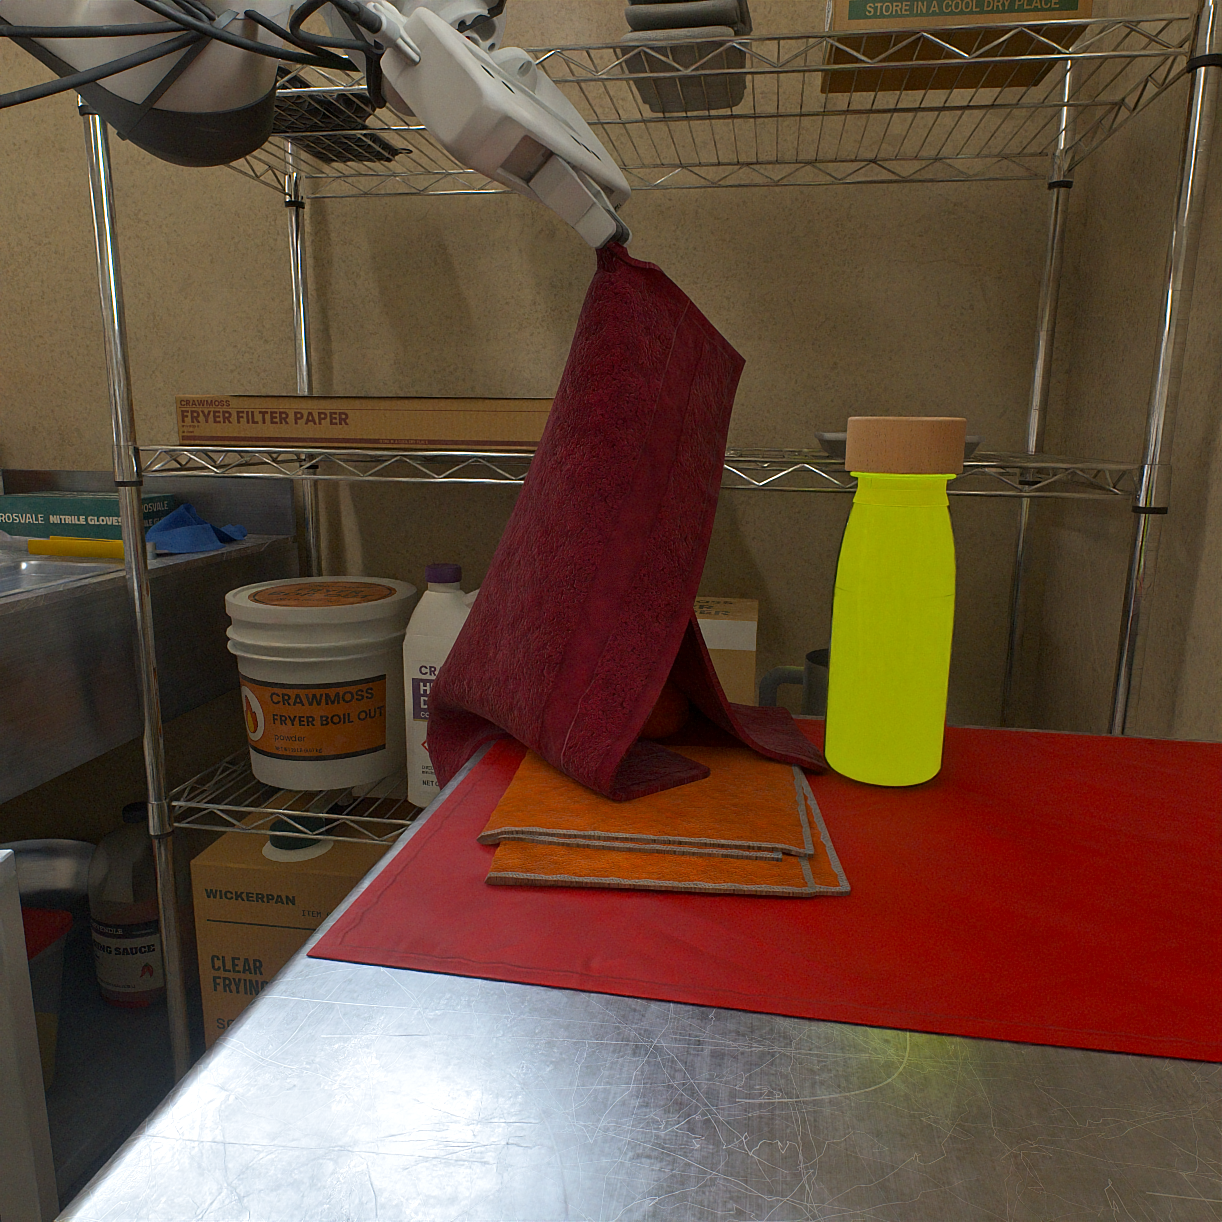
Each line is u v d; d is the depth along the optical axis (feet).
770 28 4.331
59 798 5.836
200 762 5.617
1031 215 4.308
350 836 4.144
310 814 3.696
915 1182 0.790
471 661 1.784
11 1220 2.168
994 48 2.976
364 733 3.938
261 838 4.113
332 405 3.553
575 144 1.698
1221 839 1.454
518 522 1.768
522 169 1.611
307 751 3.868
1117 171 3.883
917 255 4.420
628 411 1.632
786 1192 0.778
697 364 1.737
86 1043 4.383
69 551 4.153
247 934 3.927
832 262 4.487
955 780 1.682
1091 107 4.184
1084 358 4.191
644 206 4.577
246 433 3.632
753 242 4.528
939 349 4.486
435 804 1.557
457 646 1.853
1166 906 1.248
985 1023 0.998
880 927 1.186
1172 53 2.720
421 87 1.411
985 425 4.520
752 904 1.239
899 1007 1.023
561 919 1.195
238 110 1.701
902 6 2.857
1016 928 1.188
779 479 4.730
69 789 5.810
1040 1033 0.983
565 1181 0.786
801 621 4.855
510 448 3.473
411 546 5.124
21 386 5.318
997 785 1.661
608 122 3.677
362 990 1.045
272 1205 0.758
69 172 5.021
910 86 3.318
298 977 1.068
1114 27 2.733
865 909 1.230
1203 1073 0.929
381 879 1.293
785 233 4.496
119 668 3.746
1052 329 4.186
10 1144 2.129
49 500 4.740
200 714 5.551
